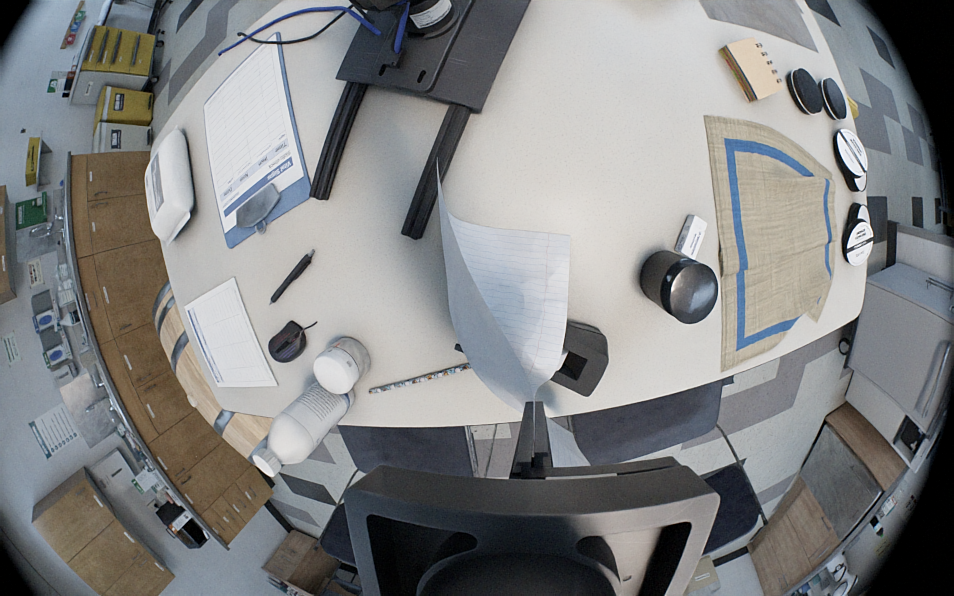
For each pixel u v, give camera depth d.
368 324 0.375
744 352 0.253
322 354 0.341
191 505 1.218
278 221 0.367
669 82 0.200
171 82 1.192
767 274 0.220
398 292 0.350
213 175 0.375
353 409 0.431
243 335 0.454
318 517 2.129
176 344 0.800
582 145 0.253
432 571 0.055
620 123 0.234
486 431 1.282
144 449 1.034
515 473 0.088
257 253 0.394
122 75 0.817
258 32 0.283
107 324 0.995
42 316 0.588
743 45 0.127
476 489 0.066
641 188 0.249
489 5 0.203
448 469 0.822
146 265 1.347
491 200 0.294
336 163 0.315
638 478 0.057
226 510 1.488
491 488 0.066
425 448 0.818
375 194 0.322
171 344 0.806
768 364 0.822
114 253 1.076
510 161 0.277
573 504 0.053
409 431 0.810
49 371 0.605
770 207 0.197
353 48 0.248
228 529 1.414
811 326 0.203
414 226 0.301
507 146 0.273
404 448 0.842
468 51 0.227
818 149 0.134
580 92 0.235
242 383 0.503
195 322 0.502
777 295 0.219
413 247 0.330
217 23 0.970
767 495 0.953
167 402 1.354
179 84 1.177
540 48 0.229
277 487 2.159
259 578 1.737
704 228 0.226
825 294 0.181
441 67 0.235
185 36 1.044
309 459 1.765
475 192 0.295
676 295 0.204
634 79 0.213
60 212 0.738
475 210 0.301
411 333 0.362
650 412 0.613
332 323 0.390
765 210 0.201
